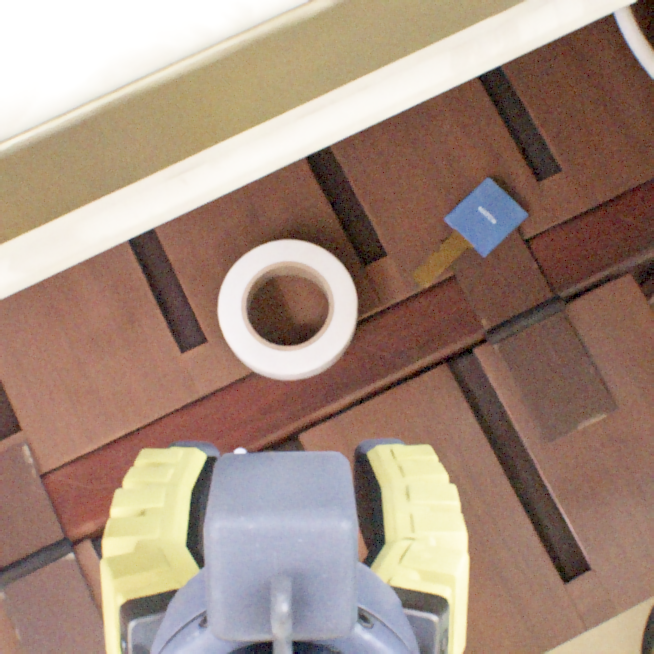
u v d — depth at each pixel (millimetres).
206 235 435
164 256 437
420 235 433
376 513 230
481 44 182
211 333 426
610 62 449
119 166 134
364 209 438
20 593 402
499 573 402
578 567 406
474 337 423
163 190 177
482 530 406
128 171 136
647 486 409
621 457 411
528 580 401
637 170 438
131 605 188
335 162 445
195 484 244
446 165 440
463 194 437
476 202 431
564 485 409
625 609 399
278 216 436
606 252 429
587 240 430
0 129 117
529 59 450
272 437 416
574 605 399
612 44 451
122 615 187
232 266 432
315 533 151
